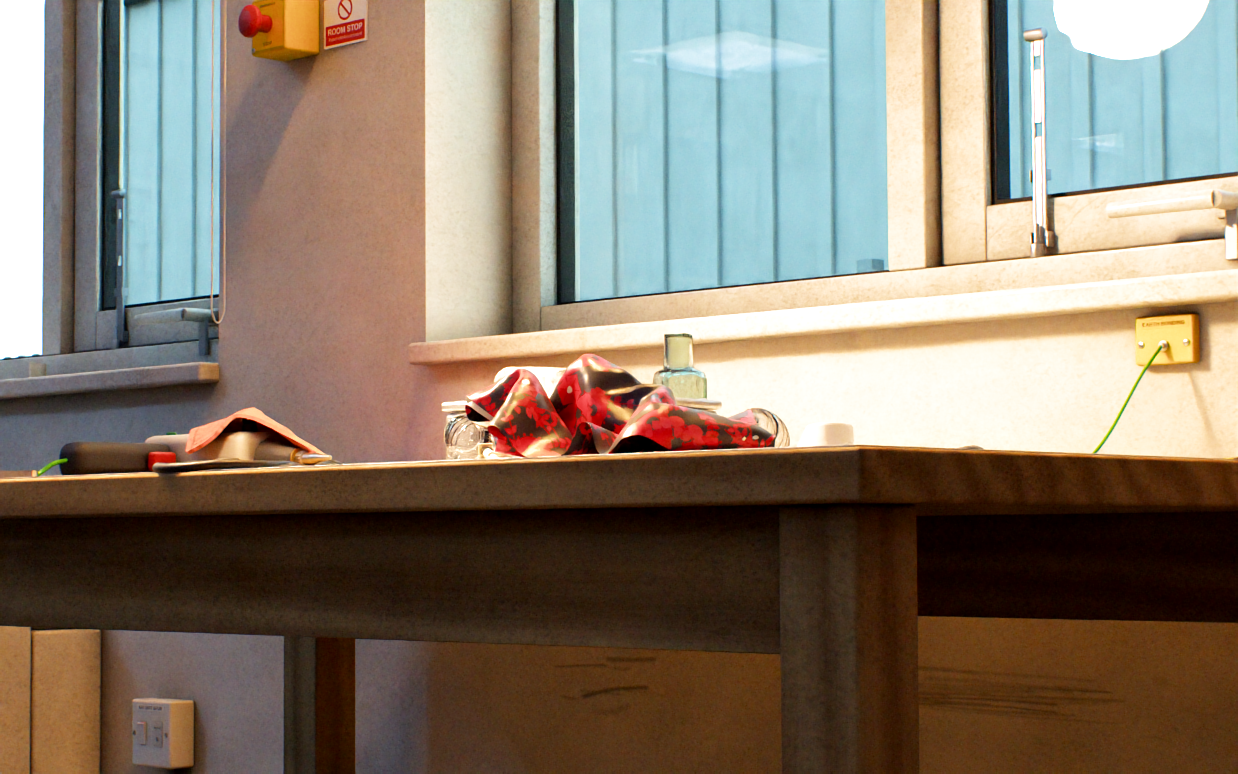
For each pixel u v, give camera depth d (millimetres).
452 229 2983
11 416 3562
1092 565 2136
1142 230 2452
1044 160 2525
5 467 3568
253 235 3184
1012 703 2345
